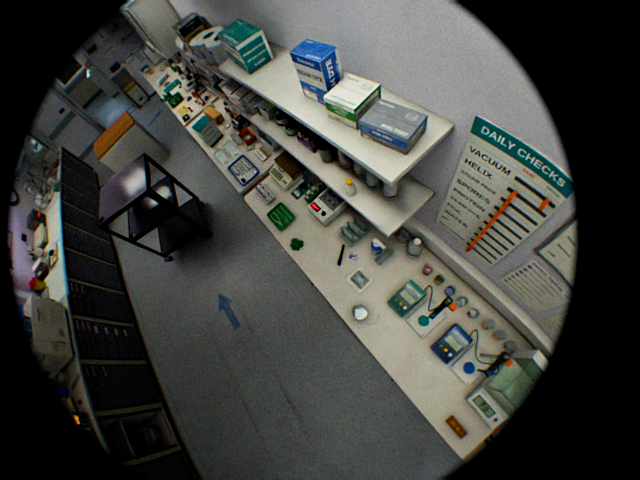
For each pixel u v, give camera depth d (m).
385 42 0.622
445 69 0.539
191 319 2.702
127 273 3.320
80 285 2.512
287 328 2.328
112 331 2.473
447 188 0.867
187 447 2.162
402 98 0.726
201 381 2.389
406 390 1.124
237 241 2.906
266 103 1.394
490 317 1.119
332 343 2.150
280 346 2.284
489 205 0.722
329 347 2.145
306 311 2.332
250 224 2.940
